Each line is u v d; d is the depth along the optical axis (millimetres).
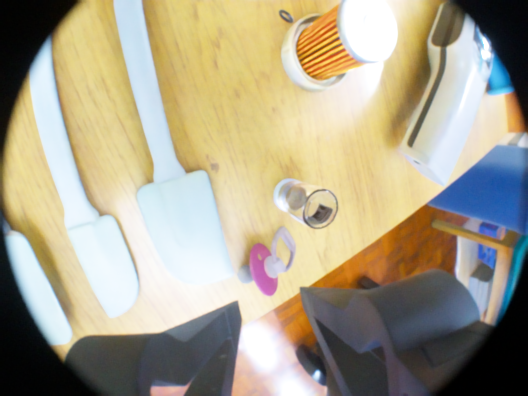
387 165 235
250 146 178
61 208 138
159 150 148
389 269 1451
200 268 174
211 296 190
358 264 1330
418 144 188
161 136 147
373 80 209
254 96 172
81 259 137
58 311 132
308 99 188
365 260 1346
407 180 251
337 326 63
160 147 148
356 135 213
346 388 62
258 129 178
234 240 188
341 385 67
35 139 125
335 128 203
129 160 149
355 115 209
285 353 1263
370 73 206
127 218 155
